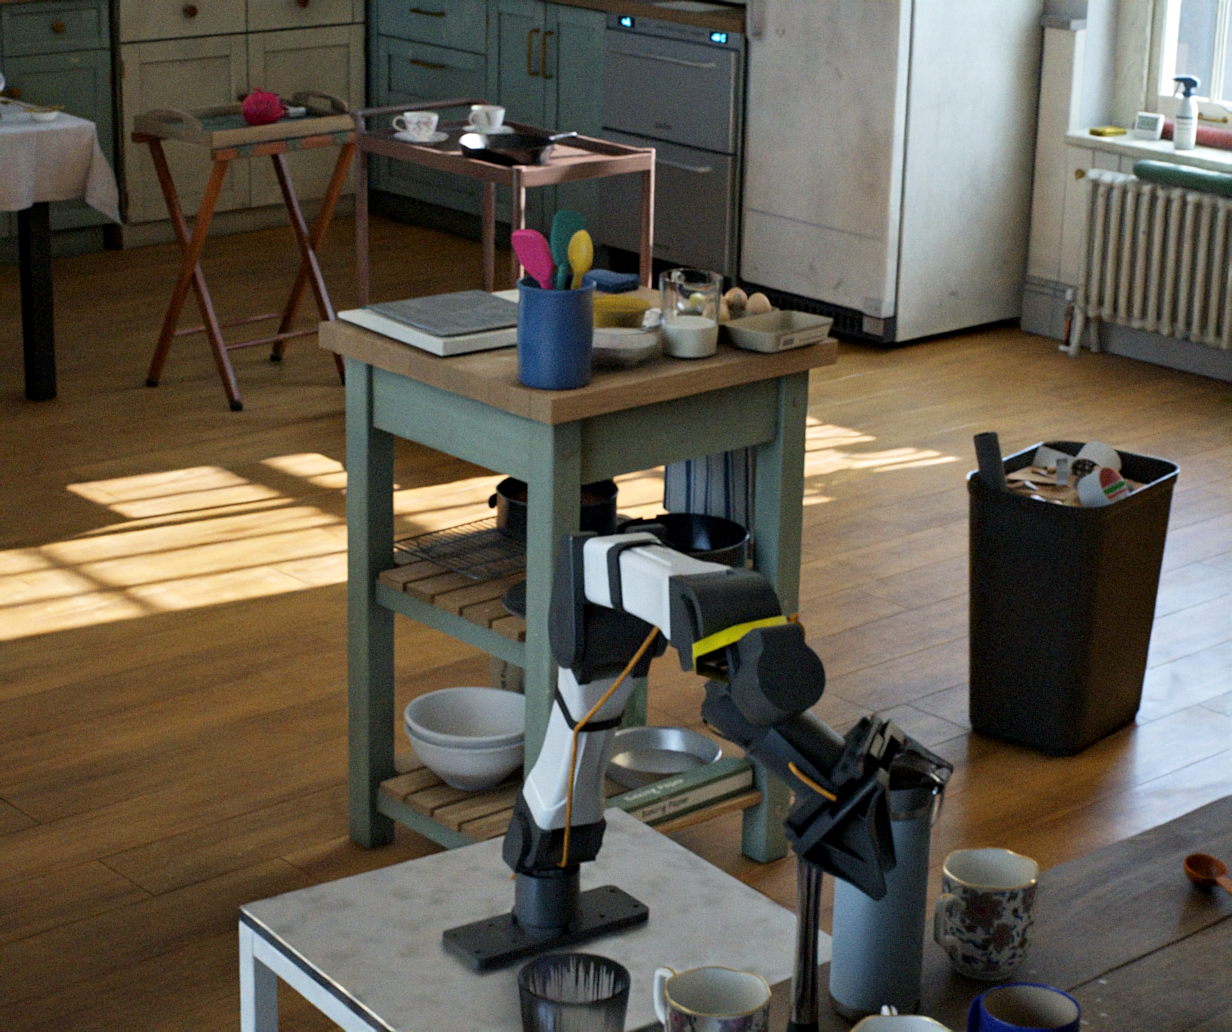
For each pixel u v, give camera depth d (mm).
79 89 8741
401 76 9376
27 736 5027
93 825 4656
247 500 6433
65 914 4330
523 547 4563
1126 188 7723
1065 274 8088
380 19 9394
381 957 2539
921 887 2340
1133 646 5123
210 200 7034
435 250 9129
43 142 6903
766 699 2034
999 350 7989
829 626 5691
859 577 5998
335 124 7215
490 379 4051
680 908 2653
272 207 9398
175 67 8973
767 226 8149
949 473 6776
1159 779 4953
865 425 7180
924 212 7872
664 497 4710
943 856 4614
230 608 5714
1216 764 5026
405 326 4226
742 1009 2261
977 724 5126
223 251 9039
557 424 4012
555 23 8703
